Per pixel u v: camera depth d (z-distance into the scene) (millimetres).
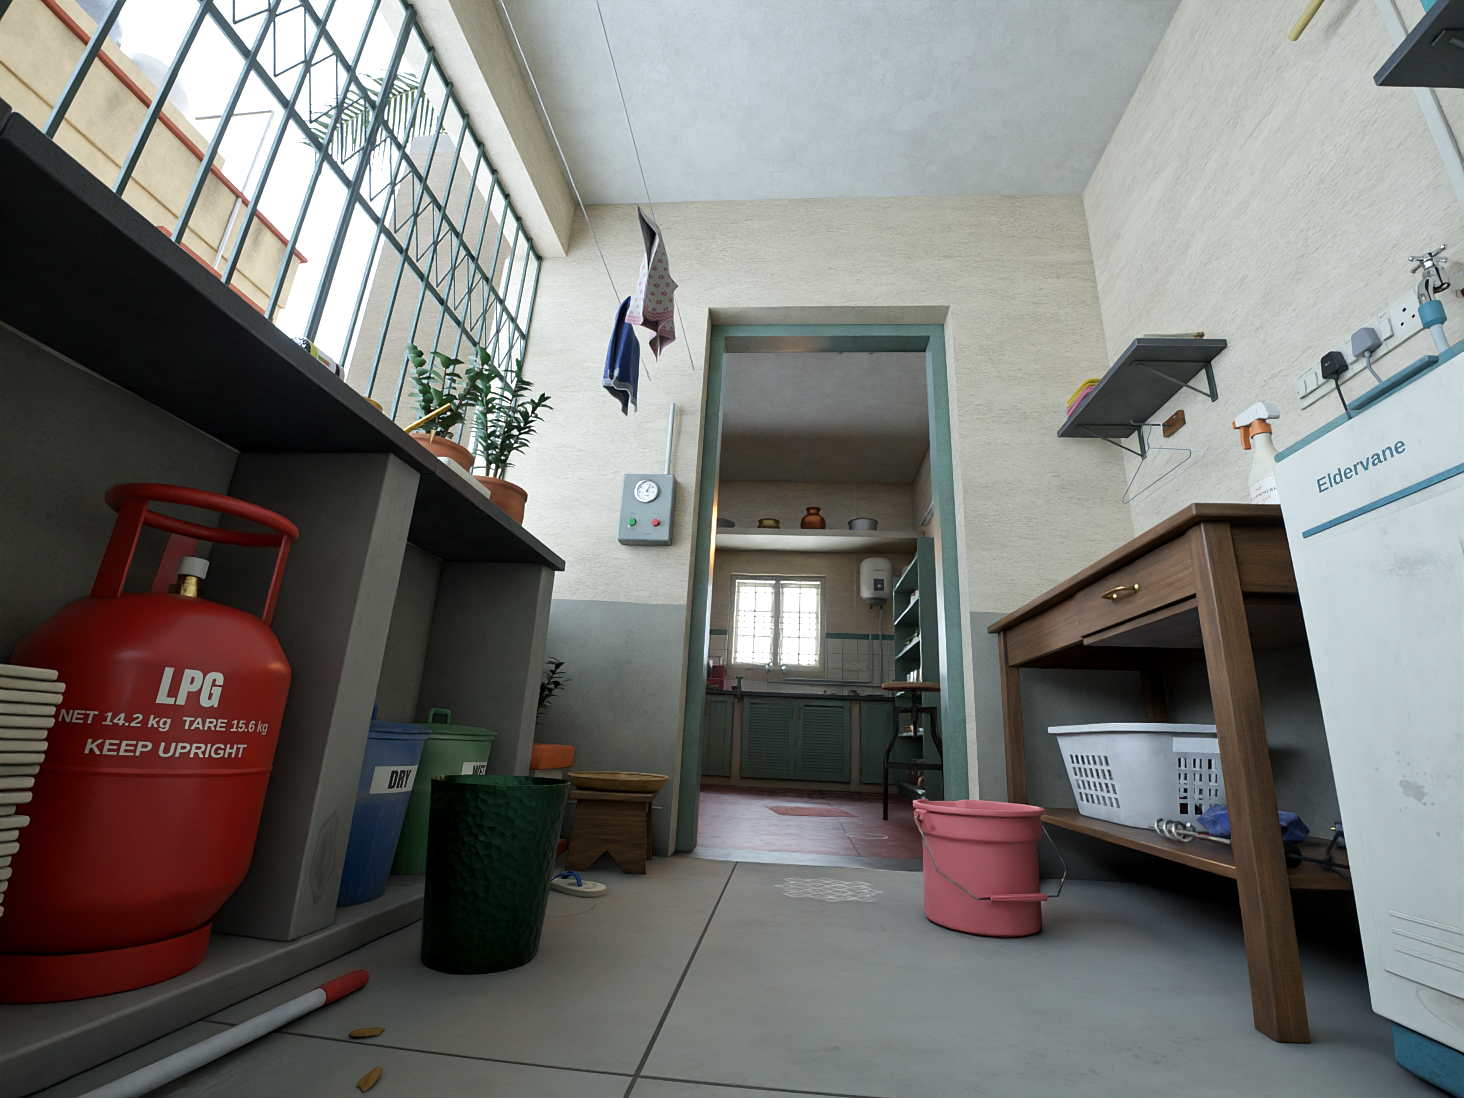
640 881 1687
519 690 1757
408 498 1201
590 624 2313
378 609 1119
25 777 597
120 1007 667
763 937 1251
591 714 2218
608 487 2467
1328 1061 775
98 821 693
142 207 6652
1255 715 954
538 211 2570
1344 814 820
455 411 1633
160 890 724
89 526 912
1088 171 2588
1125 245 2331
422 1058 714
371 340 2769
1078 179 2629
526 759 1765
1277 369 1562
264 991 855
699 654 2371
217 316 772
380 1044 738
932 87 2289
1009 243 2655
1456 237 1101
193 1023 746
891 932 1321
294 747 1000
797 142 2540
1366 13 1275
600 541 2405
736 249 2753
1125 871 1934
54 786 683
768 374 4887
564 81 2330
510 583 1851
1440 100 1122
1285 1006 841
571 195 2846
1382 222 1257
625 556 2379
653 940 1199
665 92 2359
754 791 4937
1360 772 794
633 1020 850
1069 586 1510
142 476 991
